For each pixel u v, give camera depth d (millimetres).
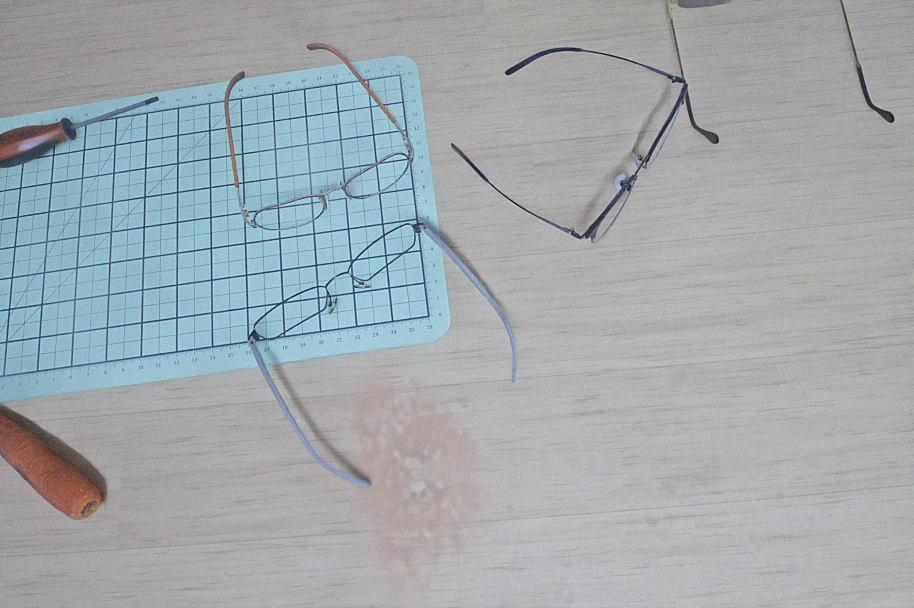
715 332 498
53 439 507
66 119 571
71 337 529
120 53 617
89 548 480
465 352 506
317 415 499
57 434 508
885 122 542
